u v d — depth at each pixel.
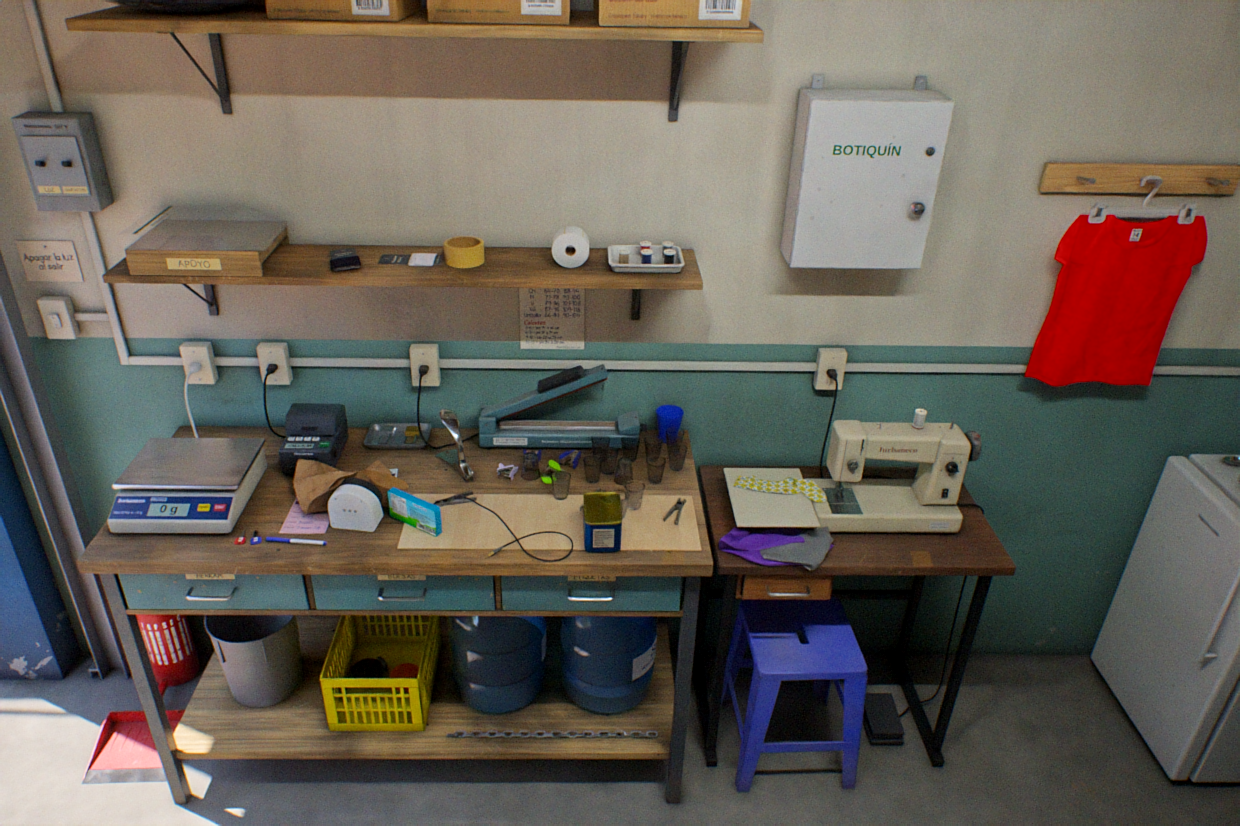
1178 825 2.489
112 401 2.515
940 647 3.020
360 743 2.454
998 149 2.205
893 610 2.936
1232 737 2.477
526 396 2.421
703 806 2.514
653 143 2.186
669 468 2.403
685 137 2.180
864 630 2.978
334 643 2.514
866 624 2.965
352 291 2.363
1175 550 2.551
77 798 2.500
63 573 2.812
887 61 2.100
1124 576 2.789
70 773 2.570
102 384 2.488
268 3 1.784
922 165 2.088
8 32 2.043
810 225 2.156
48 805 2.480
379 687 2.619
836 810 2.510
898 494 2.411
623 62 2.093
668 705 2.588
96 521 2.716
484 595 2.134
